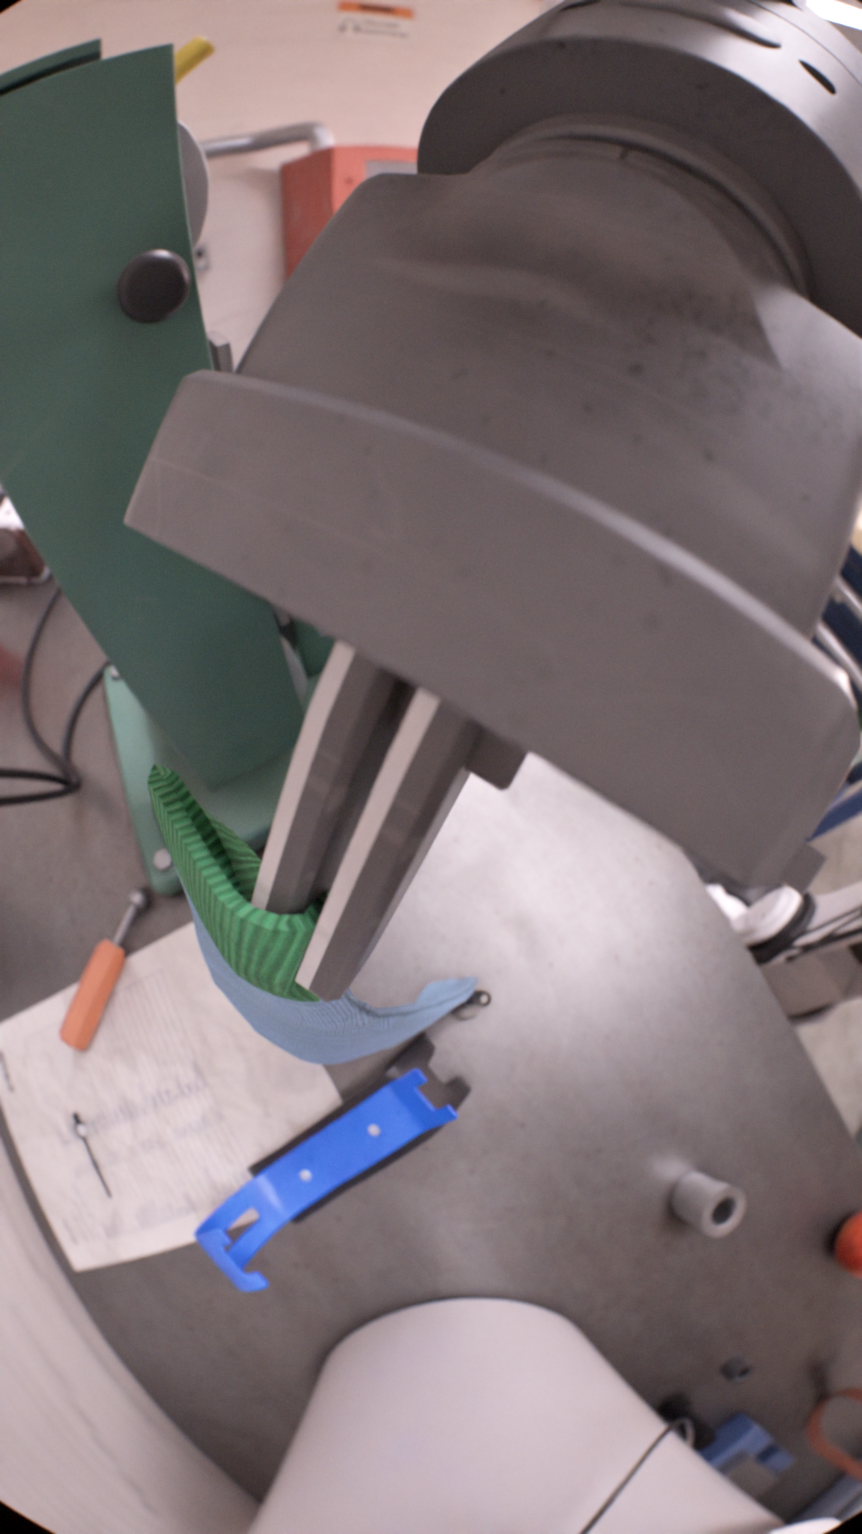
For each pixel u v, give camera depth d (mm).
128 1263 177
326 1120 237
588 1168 248
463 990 240
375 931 71
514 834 362
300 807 67
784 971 496
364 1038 166
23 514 110
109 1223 190
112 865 323
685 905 342
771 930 522
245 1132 246
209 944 128
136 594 167
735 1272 192
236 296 1168
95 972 262
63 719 380
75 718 381
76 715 383
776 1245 198
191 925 310
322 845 69
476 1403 92
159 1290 170
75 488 118
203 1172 227
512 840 360
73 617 442
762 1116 258
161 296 77
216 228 902
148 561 160
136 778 328
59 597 457
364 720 61
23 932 285
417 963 313
